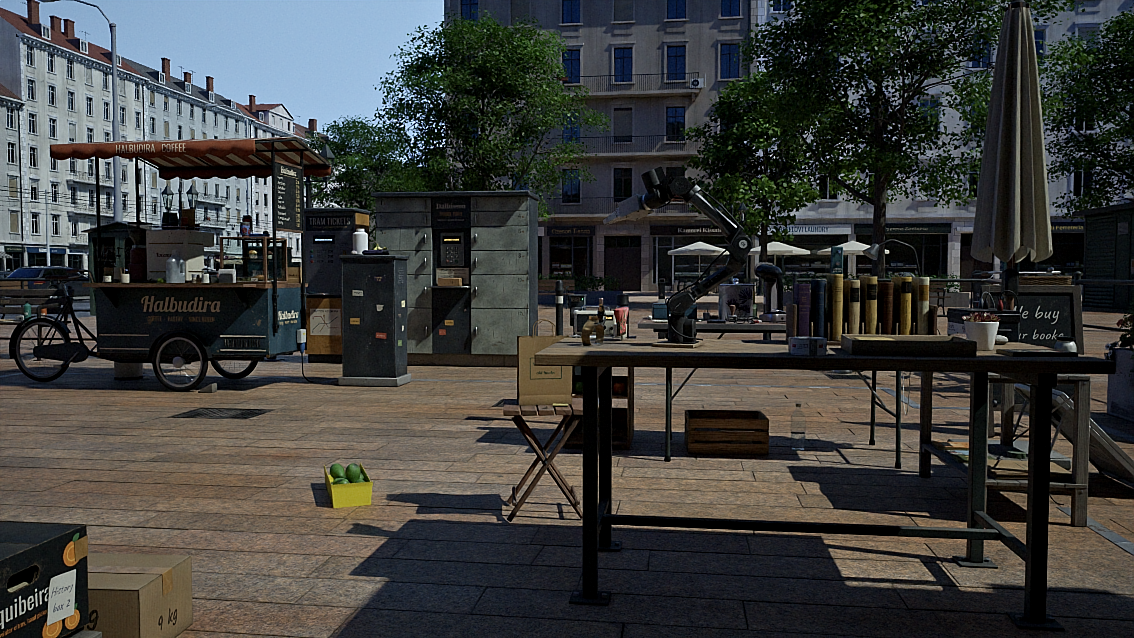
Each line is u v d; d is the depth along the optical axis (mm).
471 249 9010
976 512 2838
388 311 7457
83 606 2009
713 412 4934
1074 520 3311
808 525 2703
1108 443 3709
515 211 8930
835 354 2463
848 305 2808
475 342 9054
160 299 7219
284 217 7310
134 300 7253
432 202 9053
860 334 2659
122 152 6813
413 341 9151
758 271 4554
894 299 2853
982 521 2777
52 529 1981
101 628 2129
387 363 7481
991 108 4473
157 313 7229
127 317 7270
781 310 4513
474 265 9015
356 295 7491
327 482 3816
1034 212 4290
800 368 2382
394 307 7448
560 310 9439
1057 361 2287
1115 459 3795
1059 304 5181
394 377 7481
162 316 7224
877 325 2801
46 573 1888
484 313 9025
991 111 4473
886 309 2775
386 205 9122
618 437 4831
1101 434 3709
